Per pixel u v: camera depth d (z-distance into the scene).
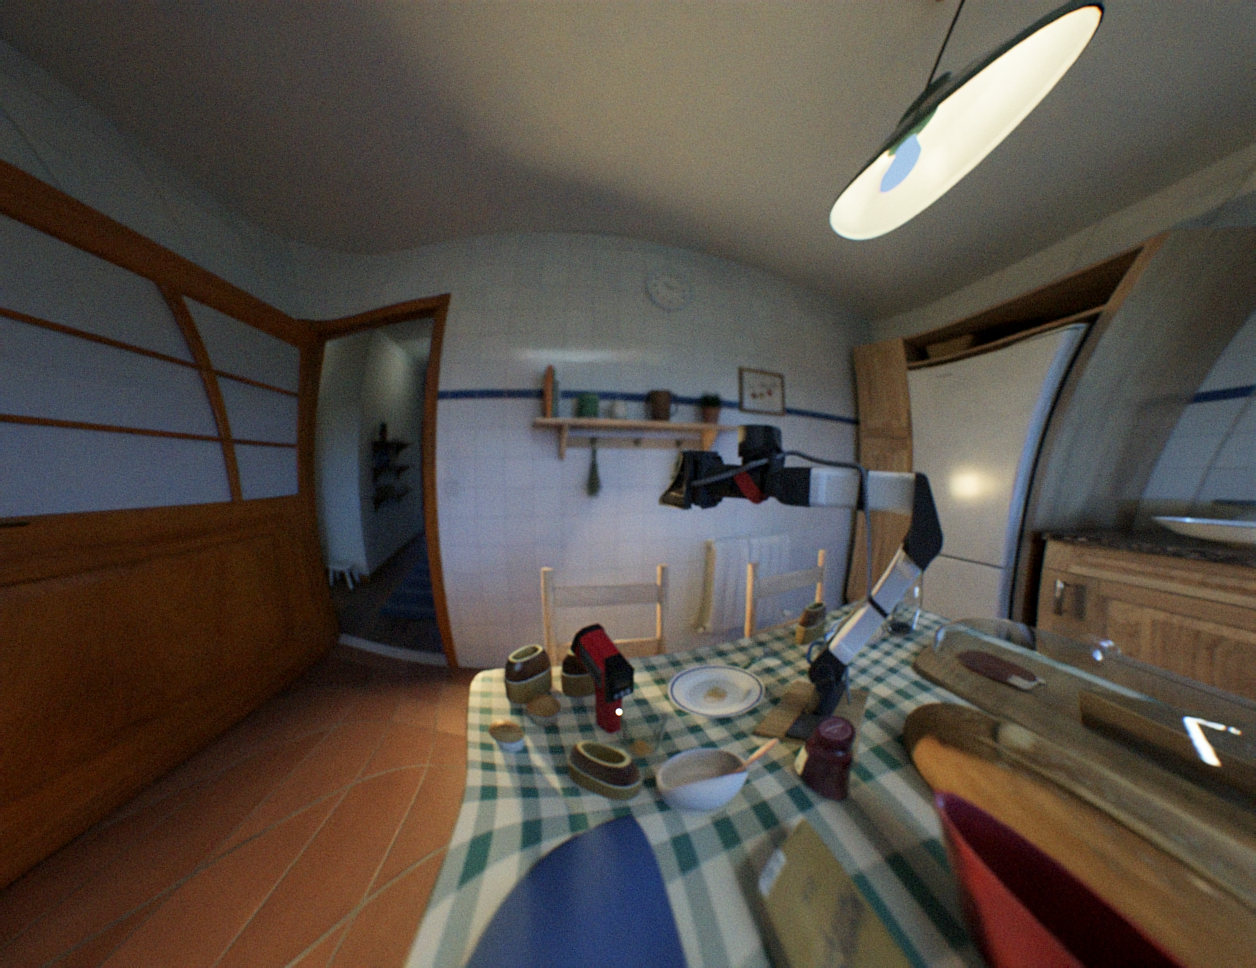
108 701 0.881
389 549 3.728
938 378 1.436
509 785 0.341
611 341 1.933
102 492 0.843
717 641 2.261
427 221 1.313
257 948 0.671
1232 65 1.083
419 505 5.279
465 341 1.735
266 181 1.145
